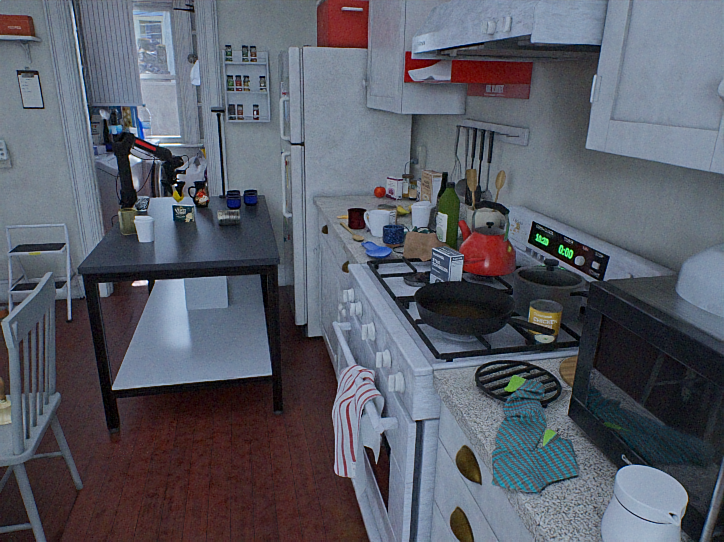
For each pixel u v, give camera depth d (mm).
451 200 1943
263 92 3674
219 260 2265
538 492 831
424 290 1466
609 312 881
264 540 1874
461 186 2357
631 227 1432
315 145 2941
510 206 1946
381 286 1726
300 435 2437
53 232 3748
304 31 3677
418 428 1270
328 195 3049
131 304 3829
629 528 684
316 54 2789
